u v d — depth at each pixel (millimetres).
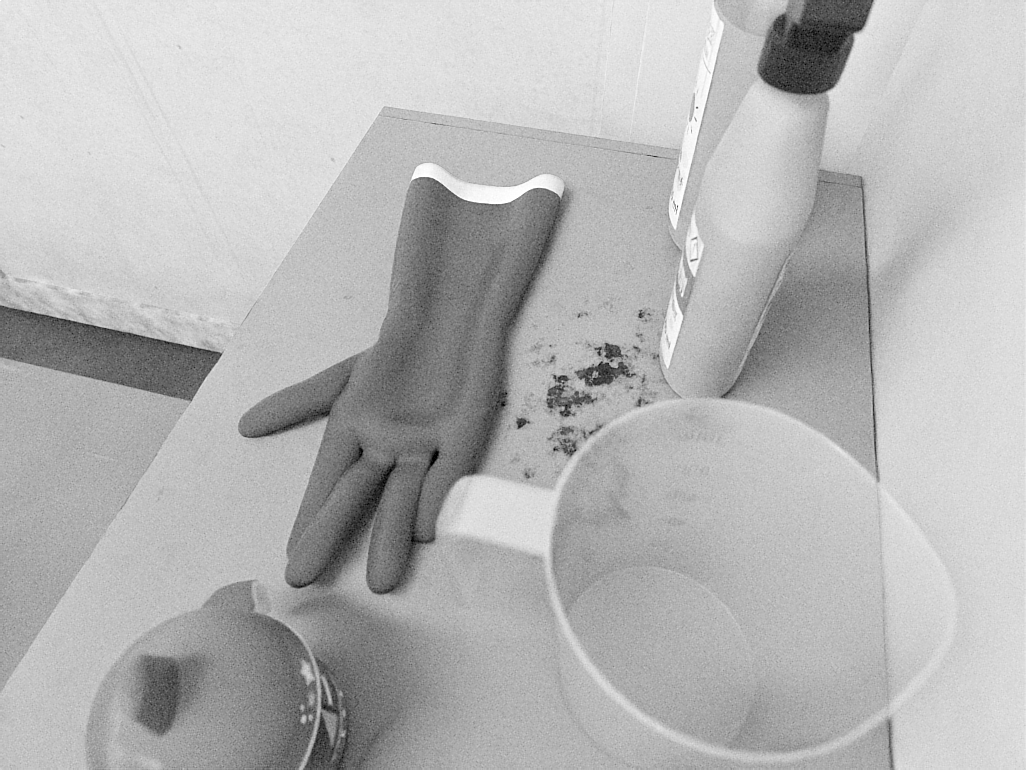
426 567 357
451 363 429
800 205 300
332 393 403
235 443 402
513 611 343
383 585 339
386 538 346
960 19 410
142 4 807
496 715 315
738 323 349
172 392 1402
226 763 215
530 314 459
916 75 469
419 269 459
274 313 462
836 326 450
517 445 399
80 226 1215
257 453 398
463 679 325
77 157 1064
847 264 483
